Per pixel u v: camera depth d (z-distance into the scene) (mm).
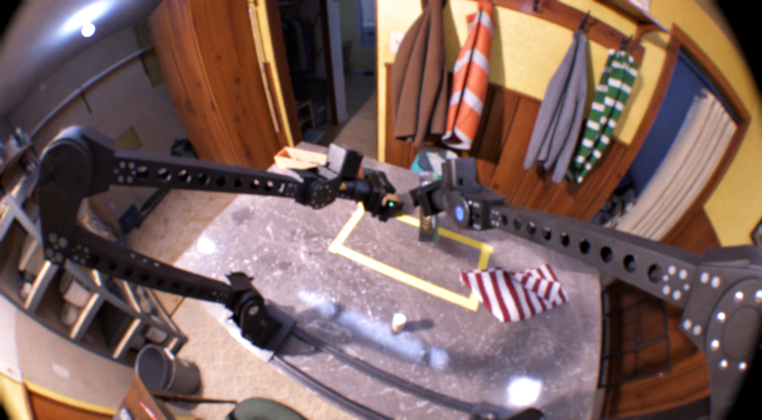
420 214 589
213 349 1184
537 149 853
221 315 556
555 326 496
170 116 2089
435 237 589
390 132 1417
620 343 827
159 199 2133
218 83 1210
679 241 577
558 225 192
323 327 550
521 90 864
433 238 590
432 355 494
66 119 800
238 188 293
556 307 533
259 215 805
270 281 635
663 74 301
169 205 2106
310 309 582
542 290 569
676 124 597
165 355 833
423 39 810
